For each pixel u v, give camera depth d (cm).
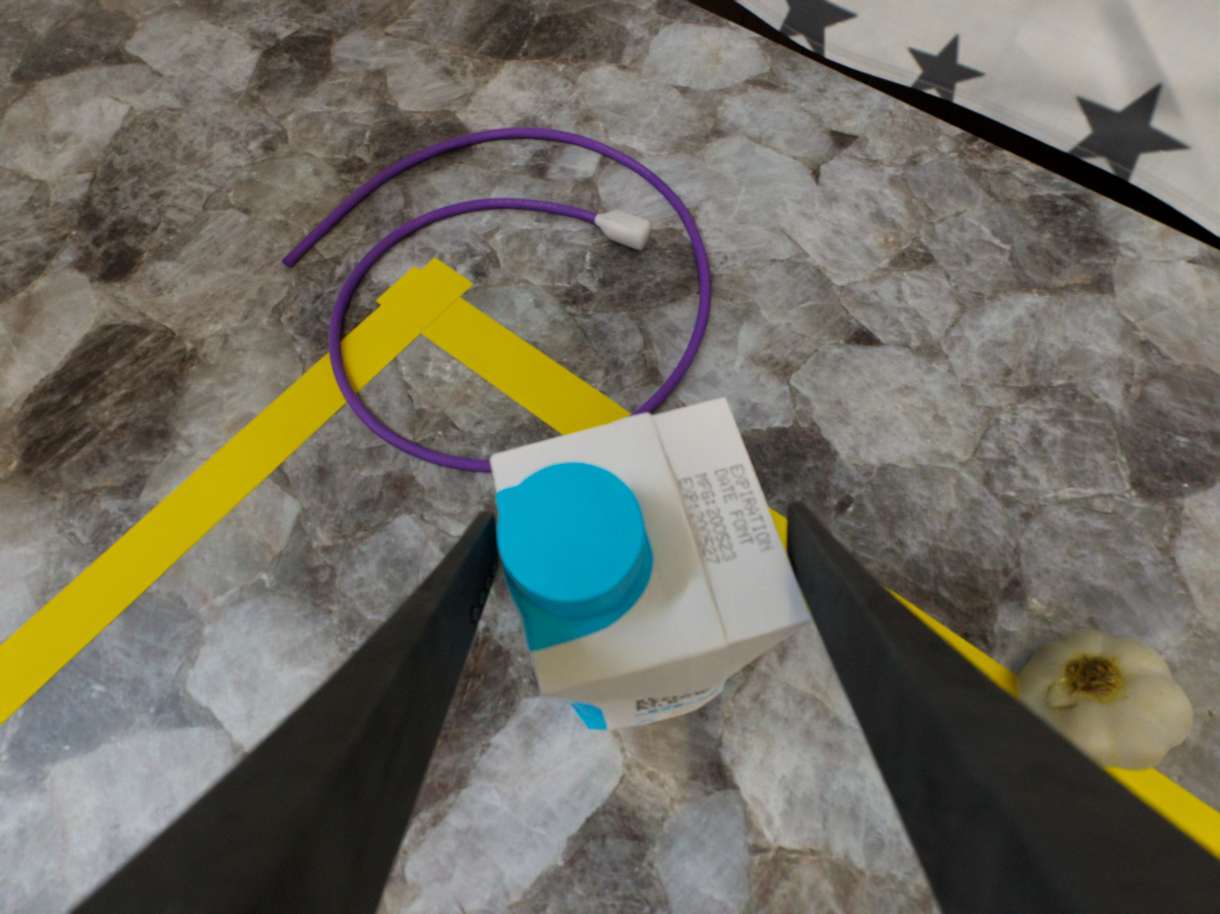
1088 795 6.9
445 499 30.9
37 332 35.2
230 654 28.4
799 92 40.8
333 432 32.4
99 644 28.7
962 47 37.6
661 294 35.2
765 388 32.8
